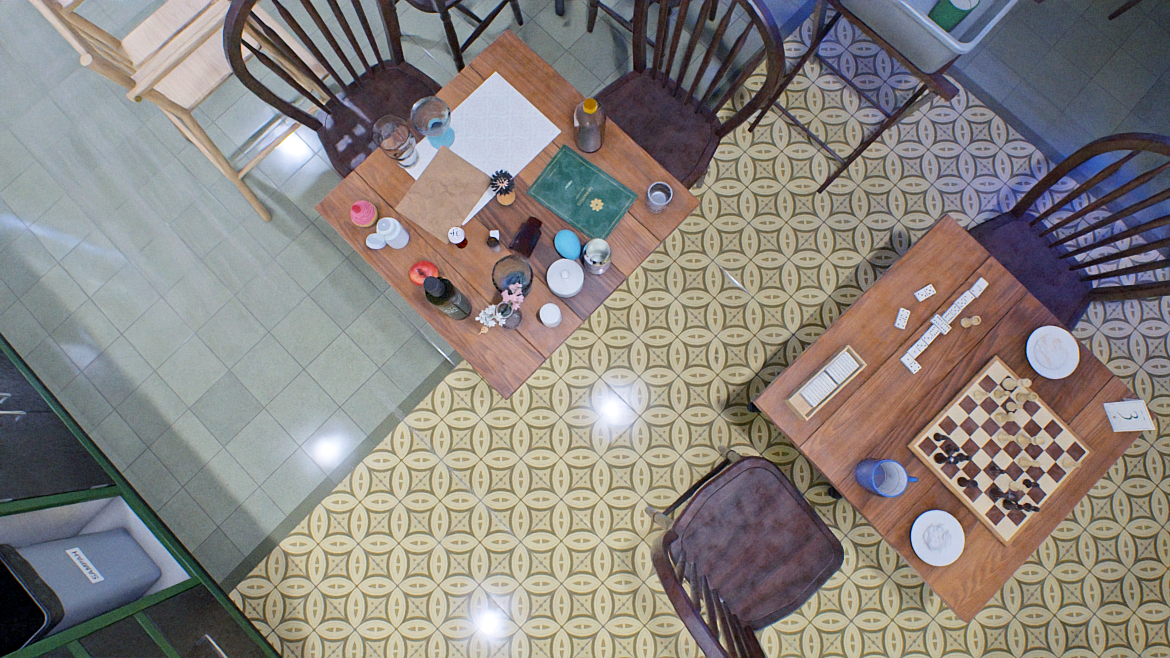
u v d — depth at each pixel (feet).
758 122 7.451
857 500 4.574
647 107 6.110
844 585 6.812
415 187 4.953
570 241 4.692
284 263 7.405
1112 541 6.865
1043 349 4.719
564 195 4.926
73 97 7.754
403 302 7.325
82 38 4.970
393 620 6.779
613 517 6.937
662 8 5.314
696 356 7.210
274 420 7.120
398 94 6.145
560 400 7.140
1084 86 7.711
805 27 7.848
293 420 7.119
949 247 4.867
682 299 7.314
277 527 6.936
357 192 4.960
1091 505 6.927
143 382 7.194
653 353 7.218
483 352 4.757
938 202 7.483
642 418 7.104
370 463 7.040
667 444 7.057
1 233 7.483
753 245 7.411
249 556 6.889
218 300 7.340
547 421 7.104
